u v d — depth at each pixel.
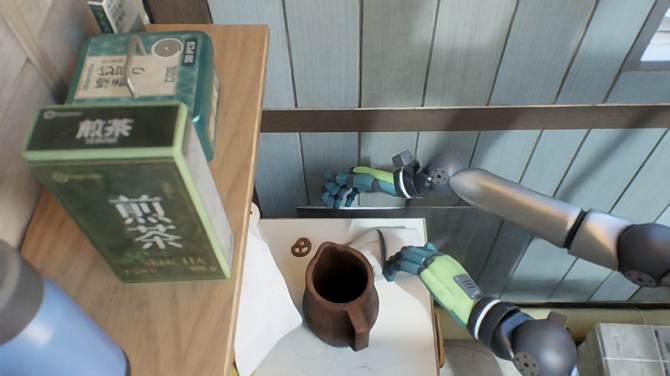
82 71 0.574
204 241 0.461
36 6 0.593
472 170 0.951
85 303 0.515
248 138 0.618
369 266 0.889
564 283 1.710
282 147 1.189
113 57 0.584
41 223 0.563
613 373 1.480
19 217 0.560
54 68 0.619
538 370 0.652
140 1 0.880
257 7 0.900
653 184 1.284
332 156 1.213
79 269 0.534
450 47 0.962
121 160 0.371
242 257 0.541
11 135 0.548
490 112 1.089
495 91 1.048
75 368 0.393
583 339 1.758
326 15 0.911
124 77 0.534
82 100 0.551
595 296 1.783
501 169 1.245
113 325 0.502
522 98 1.063
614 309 1.775
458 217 1.404
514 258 1.588
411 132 1.143
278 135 1.157
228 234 0.513
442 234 1.475
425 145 1.178
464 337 1.768
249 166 0.597
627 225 0.858
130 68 0.537
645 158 1.208
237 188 0.581
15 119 0.554
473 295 0.739
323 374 0.973
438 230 1.458
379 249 1.055
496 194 0.924
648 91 1.045
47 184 0.391
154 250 0.471
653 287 0.826
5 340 0.329
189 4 0.893
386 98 1.063
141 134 0.373
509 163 1.227
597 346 1.558
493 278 1.695
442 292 0.738
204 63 0.577
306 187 1.319
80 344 0.390
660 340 1.525
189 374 0.477
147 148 0.367
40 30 0.606
